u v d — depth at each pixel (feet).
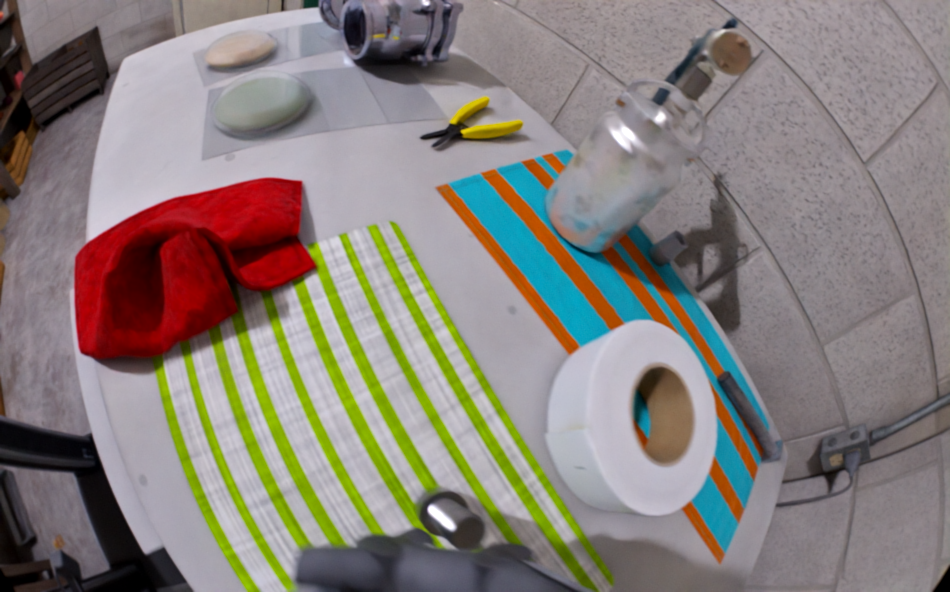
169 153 0.703
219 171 0.748
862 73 0.426
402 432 0.616
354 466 0.548
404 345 0.713
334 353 0.648
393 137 1.048
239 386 0.534
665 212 1.526
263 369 0.572
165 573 0.928
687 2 0.891
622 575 0.564
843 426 0.889
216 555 0.338
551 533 0.589
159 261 0.487
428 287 0.807
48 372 1.391
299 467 0.506
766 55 0.765
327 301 0.697
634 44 1.205
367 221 0.846
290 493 0.473
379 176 0.939
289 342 0.621
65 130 2.506
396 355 0.695
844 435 0.849
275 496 0.457
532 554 0.209
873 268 0.674
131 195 0.592
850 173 0.666
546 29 1.508
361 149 0.971
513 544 0.234
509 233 0.998
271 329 0.618
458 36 1.984
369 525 0.495
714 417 0.698
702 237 1.410
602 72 1.423
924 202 0.352
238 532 0.385
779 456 0.828
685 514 0.704
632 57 1.252
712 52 0.498
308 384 0.595
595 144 0.835
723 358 1.109
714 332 1.165
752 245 1.199
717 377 1.037
